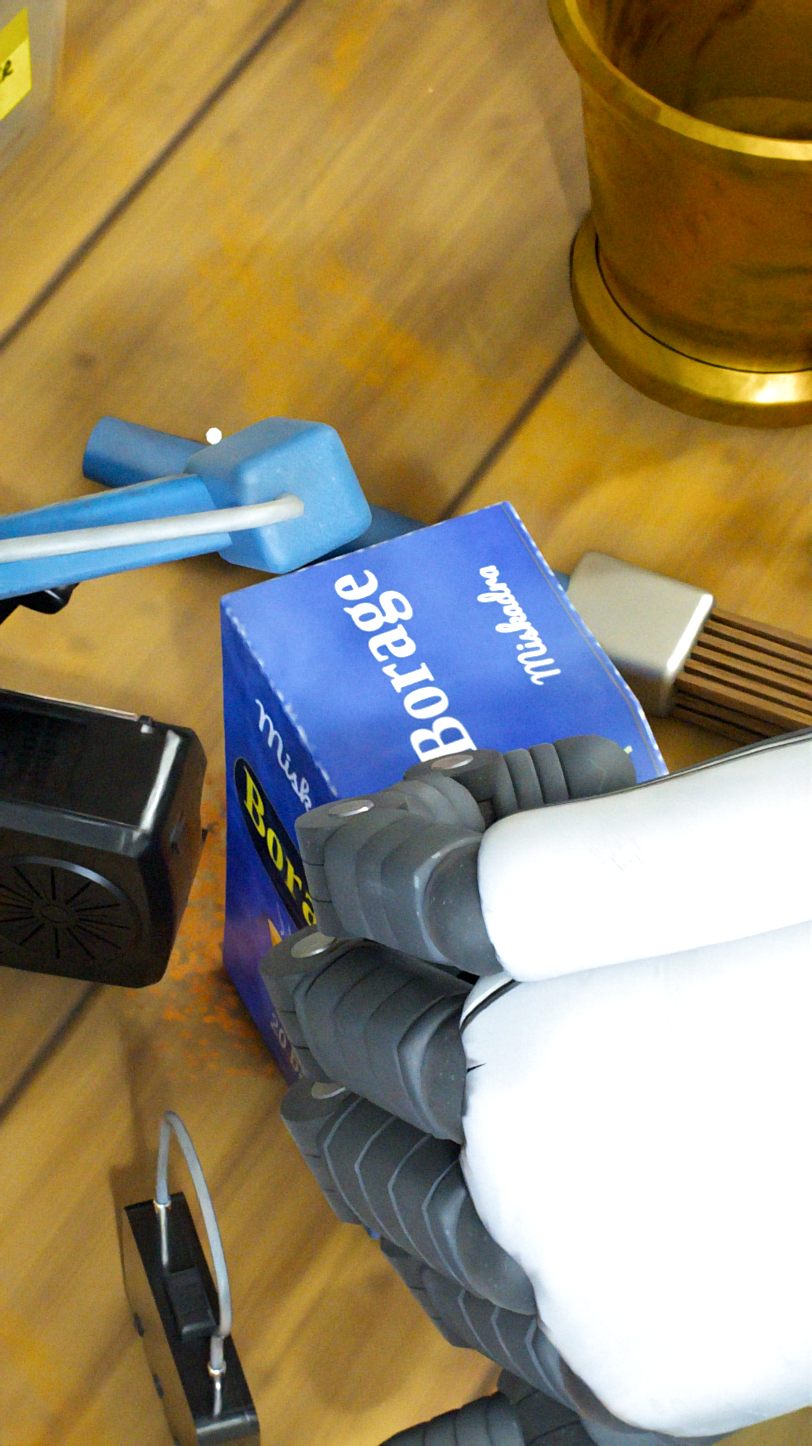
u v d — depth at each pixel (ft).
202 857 3.164
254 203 3.579
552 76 3.678
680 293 3.355
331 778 2.690
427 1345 2.924
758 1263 2.201
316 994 2.377
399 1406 2.895
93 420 3.429
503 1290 2.259
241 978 3.070
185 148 3.617
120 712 2.996
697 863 2.149
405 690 2.734
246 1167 3.008
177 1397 2.798
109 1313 2.934
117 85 3.661
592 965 2.183
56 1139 3.018
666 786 2.180
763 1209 2.183
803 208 3.224
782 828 2.138
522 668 2.747
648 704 3.240
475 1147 2.215
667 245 3.314
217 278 3.526
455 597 2.782
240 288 3.520
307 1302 2.943
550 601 2.781
